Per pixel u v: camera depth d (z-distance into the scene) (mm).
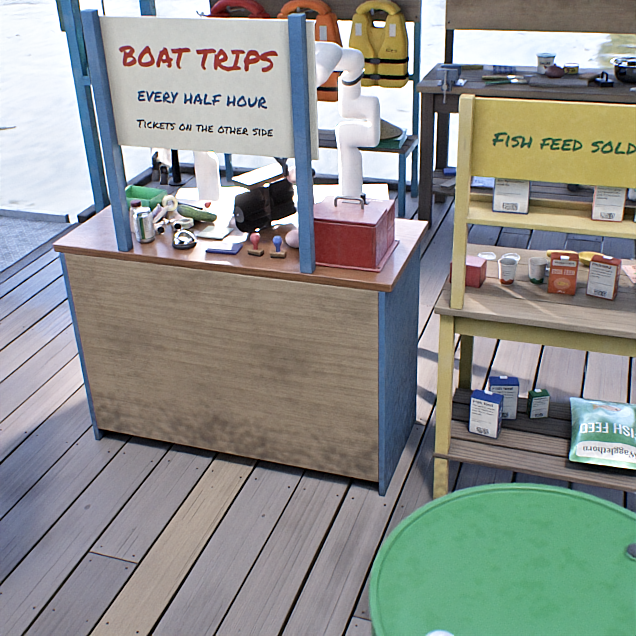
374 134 3326
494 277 2766
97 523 2953
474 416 2927
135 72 2617
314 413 2946
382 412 2849
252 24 2424
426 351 3880
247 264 2777
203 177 3447
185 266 2838
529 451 2876
